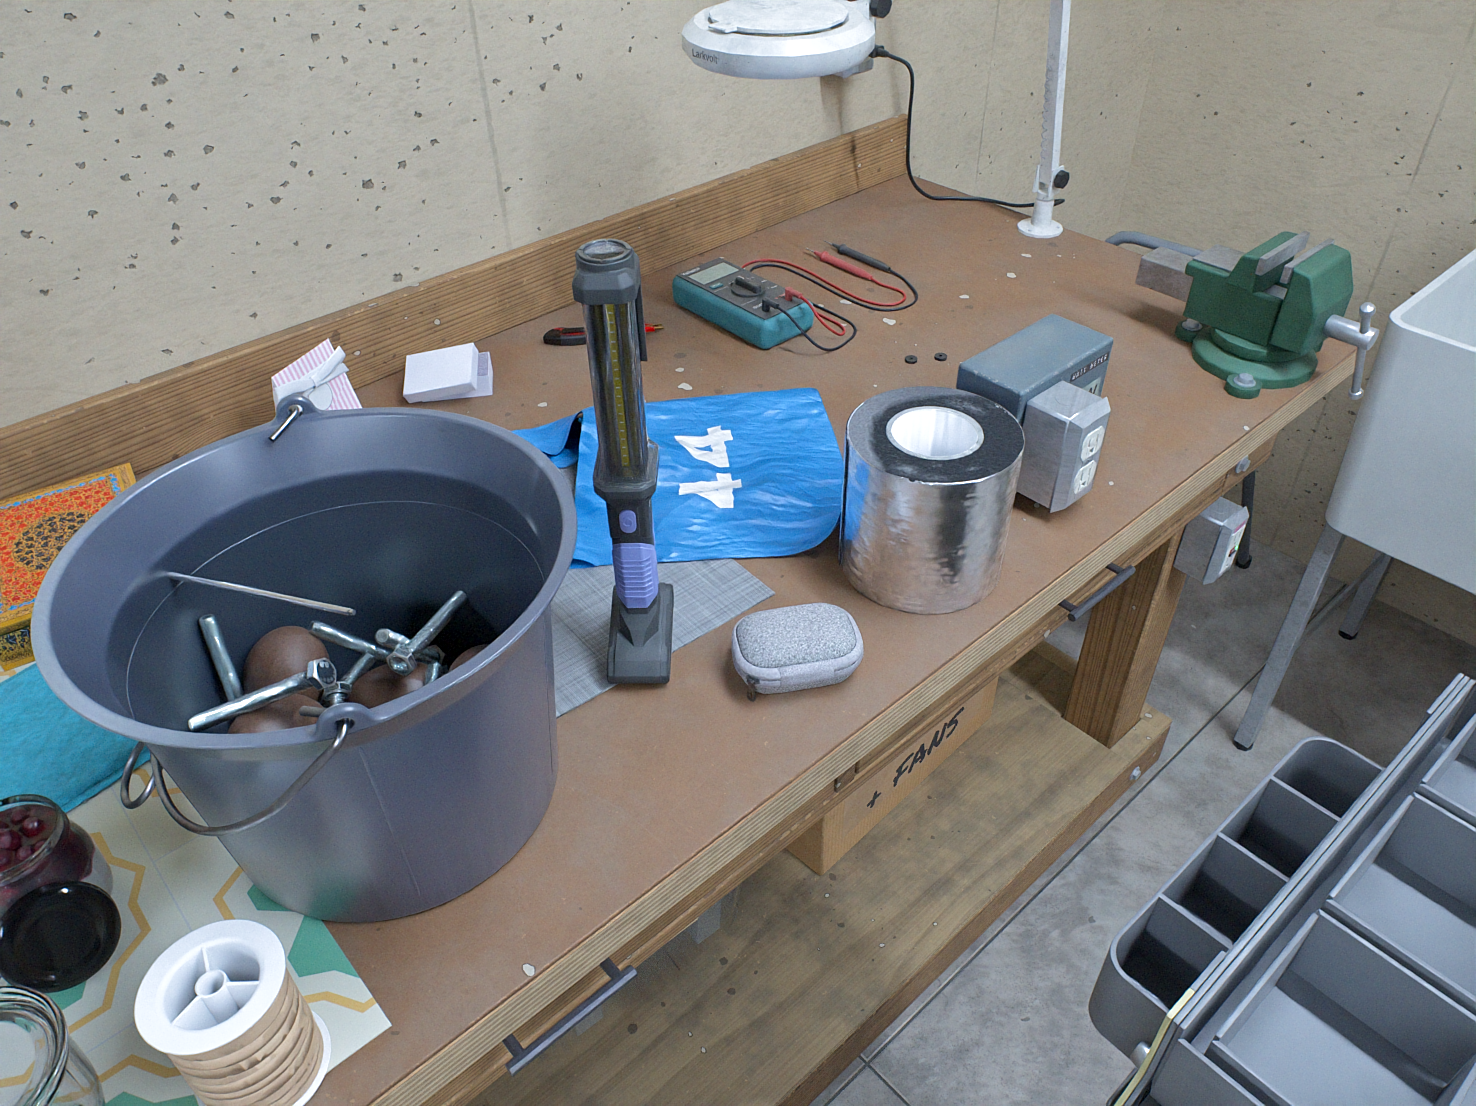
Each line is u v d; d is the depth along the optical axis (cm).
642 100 134.1
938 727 159.9
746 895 151.0
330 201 113.5
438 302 125.4
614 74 129.6
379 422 76.7
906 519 86.9
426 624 79.6
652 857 74.6
